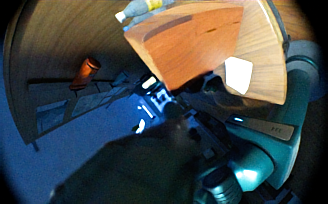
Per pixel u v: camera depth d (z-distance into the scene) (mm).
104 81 645
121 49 444
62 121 425
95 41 228
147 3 107
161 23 54
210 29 67
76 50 181
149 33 55
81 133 931
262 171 65
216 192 115
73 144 689
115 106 2472
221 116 1784
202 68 135
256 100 545
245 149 156
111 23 197
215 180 152
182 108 5149
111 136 1587
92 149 960
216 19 53
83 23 109
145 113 4758
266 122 109
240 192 82
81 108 653
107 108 2033
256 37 51
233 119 272
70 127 775
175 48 80
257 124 138
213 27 64
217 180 145
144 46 64
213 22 57
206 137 2326
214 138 1892
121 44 393
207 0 65
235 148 278
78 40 151
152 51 73
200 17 50
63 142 550
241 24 59
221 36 81
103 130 1473
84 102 628
